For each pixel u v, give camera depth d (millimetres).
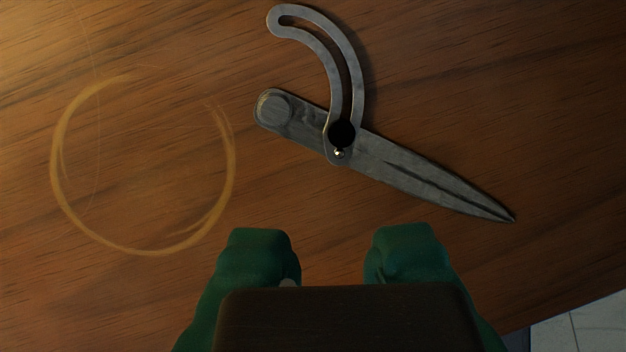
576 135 306
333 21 294
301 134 298
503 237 313
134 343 316
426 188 304
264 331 81
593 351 1313
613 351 1315
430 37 296
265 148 302
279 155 303
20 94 294
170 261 309
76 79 294
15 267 307
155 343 316
